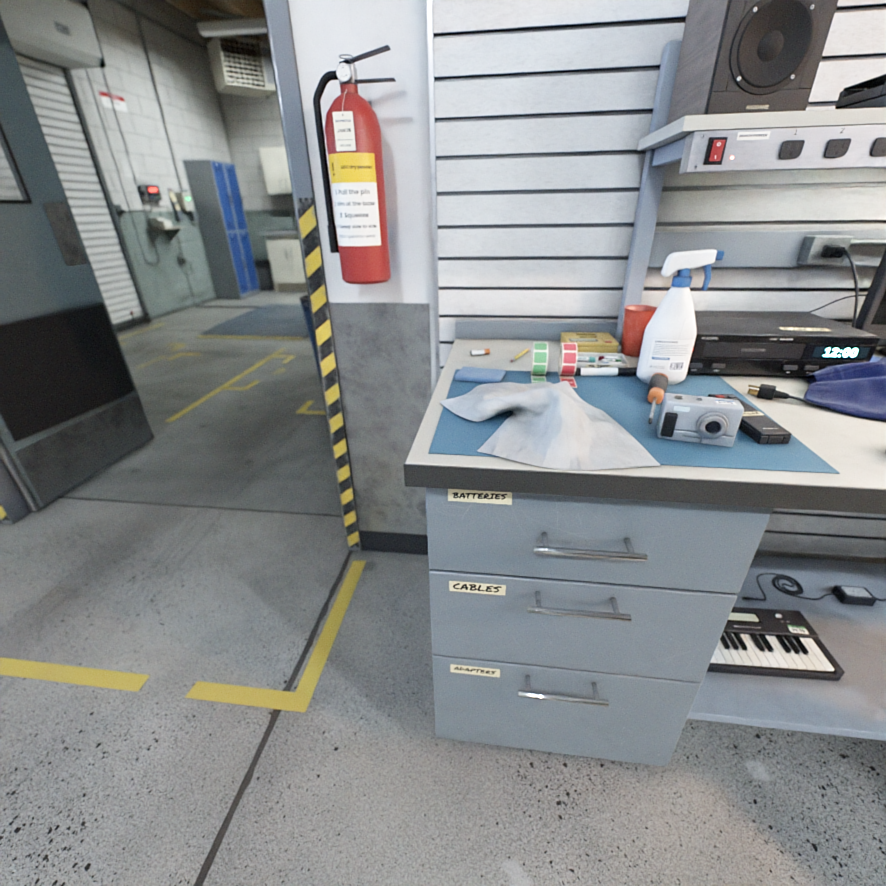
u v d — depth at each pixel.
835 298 1.120
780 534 1.460
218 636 1.407
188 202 6.013
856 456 0.646
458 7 0.953
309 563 1.692
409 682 1.260
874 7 0.884
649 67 0.969
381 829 0.962
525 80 0.996
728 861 0.906
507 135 1.048
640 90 0.979
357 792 1.024
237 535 1.845
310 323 2.806
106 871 0.907
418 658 1.327
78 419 2.160
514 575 0.775
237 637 1.402
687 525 0.674
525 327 1.225
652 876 0.888
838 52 0.911
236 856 0.925
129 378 2.376
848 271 1.089
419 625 1.432
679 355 0.873
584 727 0.941
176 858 0.924
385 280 1.146
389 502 1.625
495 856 0.919
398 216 1.177
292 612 1.486
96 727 1.163
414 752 1.097
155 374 3.715
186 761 1.087
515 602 0.795
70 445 2.128
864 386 0.809
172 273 5.942
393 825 0.968
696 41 0.811
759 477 0.600
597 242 1.129
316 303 1.302
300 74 1.059
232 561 1.708
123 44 5.038
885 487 0.575
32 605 1.531
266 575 1.640
